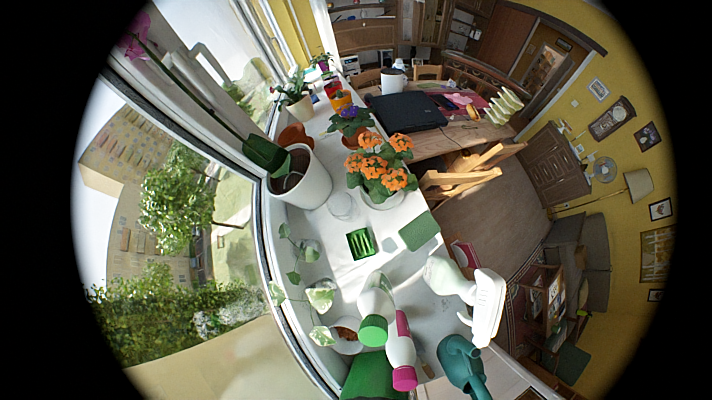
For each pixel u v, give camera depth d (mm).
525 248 872
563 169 516
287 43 558
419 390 290
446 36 732
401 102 505
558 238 577
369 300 147
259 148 189
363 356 188
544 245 751
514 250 899
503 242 953
